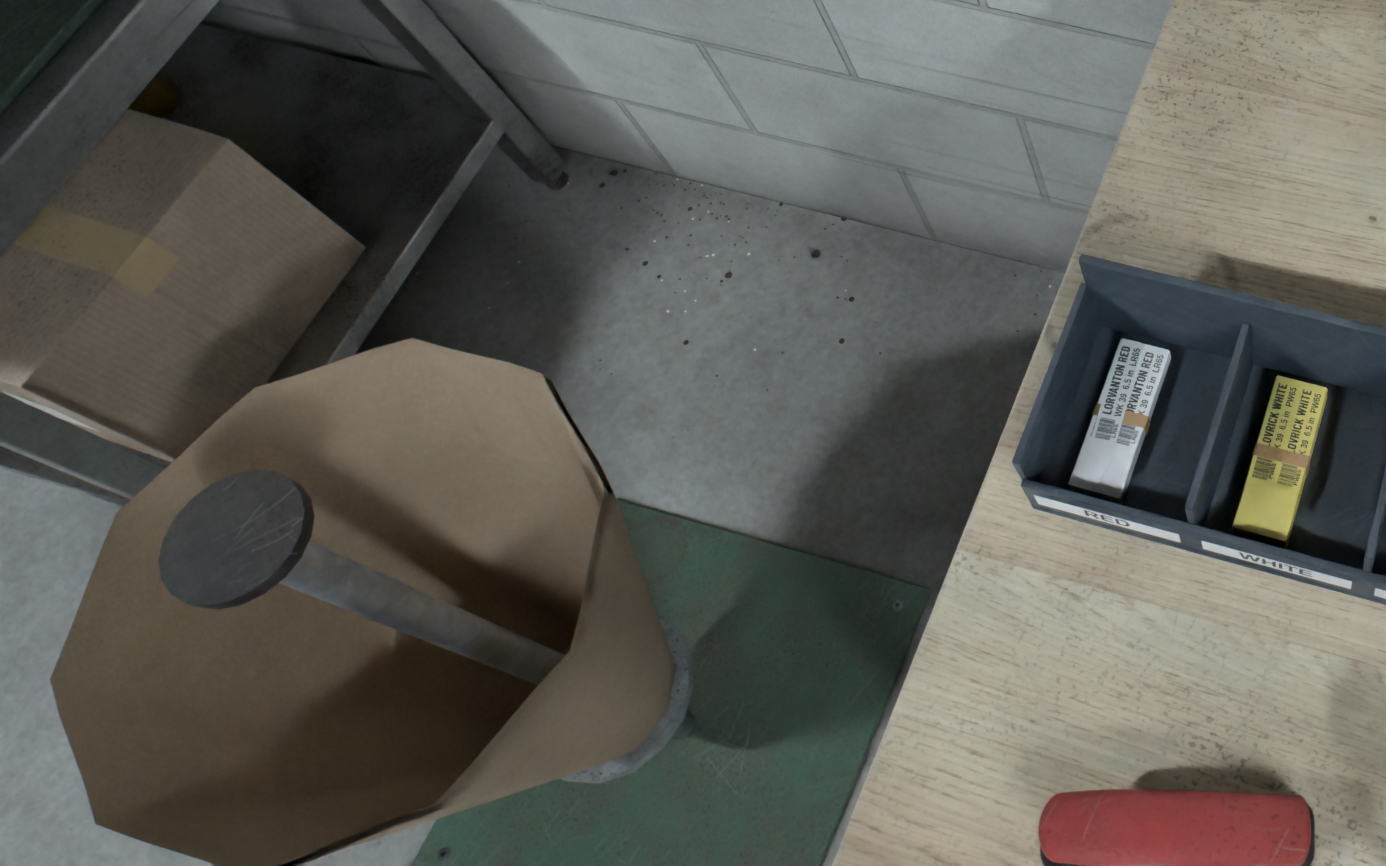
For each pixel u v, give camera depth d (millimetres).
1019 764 776
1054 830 706
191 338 1510
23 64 1237
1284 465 841
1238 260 942
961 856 752
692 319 1878
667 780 1567
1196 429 871
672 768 1573
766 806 1552
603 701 1159
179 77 1850
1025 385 895
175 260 1467
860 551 1711
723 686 1620
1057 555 837
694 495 1749
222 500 938
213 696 1097
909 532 1724
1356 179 975
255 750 1093
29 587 1692
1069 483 840
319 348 1643
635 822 1544
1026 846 754
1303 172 979
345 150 1788
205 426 1554
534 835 1538
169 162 1476
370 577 1042
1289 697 794
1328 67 1026
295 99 1830
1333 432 869
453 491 1254
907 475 1762
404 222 1732
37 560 1709
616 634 1130
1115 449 851
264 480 945
